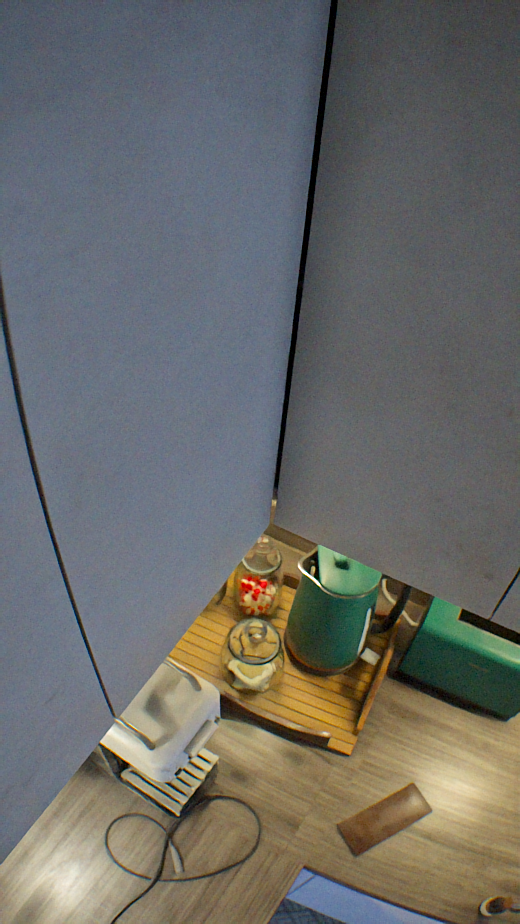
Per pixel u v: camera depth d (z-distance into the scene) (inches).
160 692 26.73
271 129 12.75
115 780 33.27
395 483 21.61
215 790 34.33
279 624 44.32
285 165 14.24
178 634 21.18
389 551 23.87
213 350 15.20
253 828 32.51
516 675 35.41
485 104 12.15
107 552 14.23
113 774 32.08
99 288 10.09
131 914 26.90
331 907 44.09
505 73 11.28
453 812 33.75
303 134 14.29
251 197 13.49
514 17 10.03
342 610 36.12
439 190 14.42
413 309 17.16
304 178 15.58
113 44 7.15
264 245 15.25
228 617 44.50
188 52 8.76
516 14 9.94
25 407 9.59
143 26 7.42
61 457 11.12
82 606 14.00
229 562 23.35
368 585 35.69
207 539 20.19
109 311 10.66
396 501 22.10
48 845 29.51
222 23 9.02
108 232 9.59
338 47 12.87
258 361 18.16
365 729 38.58
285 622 44.50
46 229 8.20
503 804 34.04
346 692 40.32
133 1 6.85
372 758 36.88
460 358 17.33
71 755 16.32
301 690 40.27
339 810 33.85
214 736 37.34
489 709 39.15
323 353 19.79
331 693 40.19
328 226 16.81
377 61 12.70
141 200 9.96
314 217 16.83
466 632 36.70
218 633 43.24
